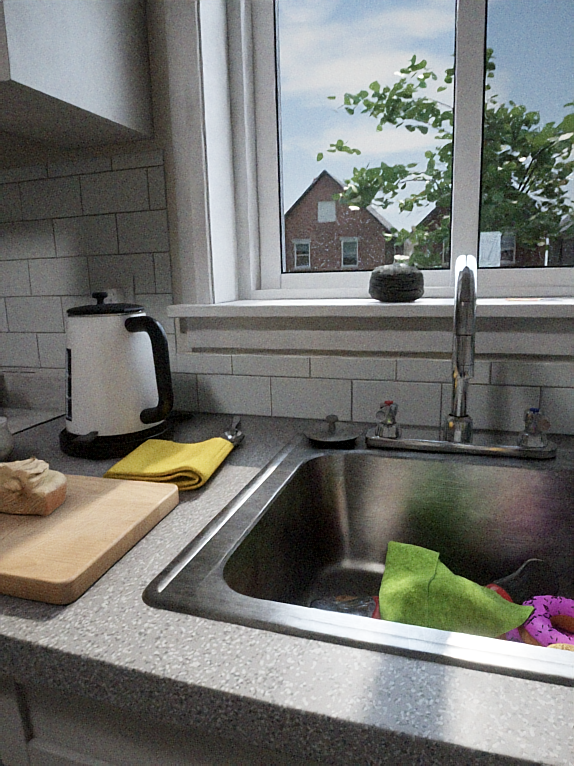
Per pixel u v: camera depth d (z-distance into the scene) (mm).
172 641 379
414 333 852
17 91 667
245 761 388
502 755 280
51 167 1006
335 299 1000
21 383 1060
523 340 802
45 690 432
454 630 540
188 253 946
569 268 880
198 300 961
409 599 559
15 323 1114
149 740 416
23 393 1064
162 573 460
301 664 353
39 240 1050
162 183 941
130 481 624
